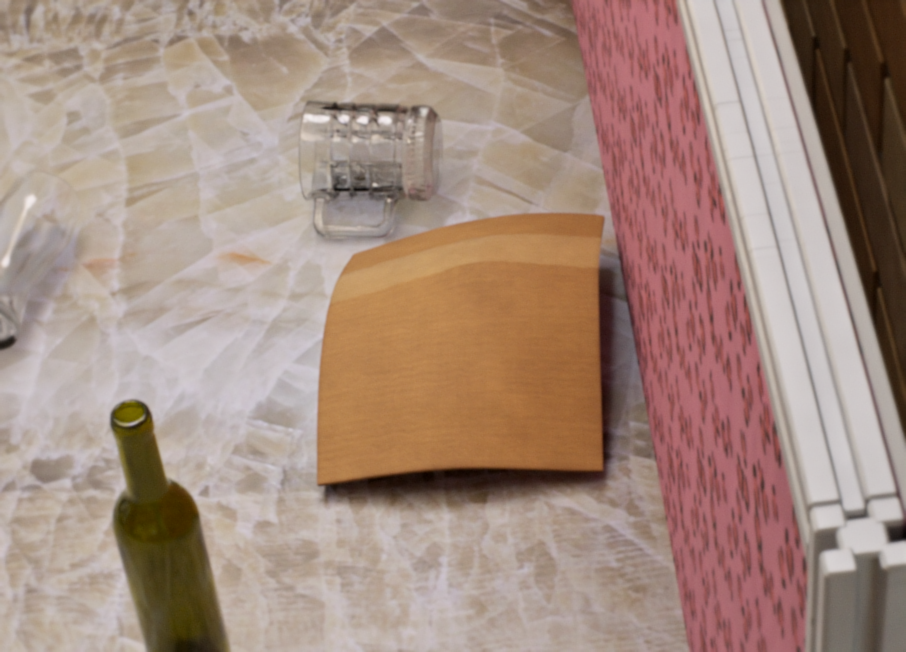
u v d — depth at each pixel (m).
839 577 0.773
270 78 2.270
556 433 1.876
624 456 1.894
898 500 0.792
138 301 2.066
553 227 2.002
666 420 1.740
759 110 0.950
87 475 1.926
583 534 1.841
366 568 1.834
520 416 1.878
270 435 1.942
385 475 1.872
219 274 2.082
